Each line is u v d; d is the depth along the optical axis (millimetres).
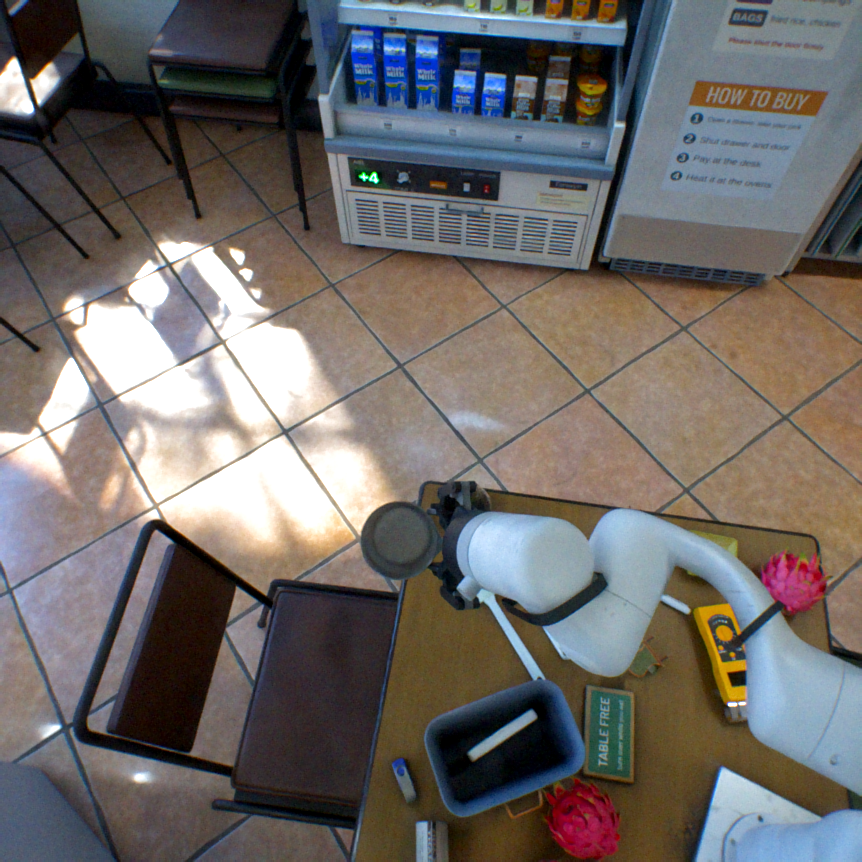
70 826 1595
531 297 2515
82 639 1908
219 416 2271
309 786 1301
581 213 2292
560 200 2260
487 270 2584
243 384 2335
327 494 2125
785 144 1962
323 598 1486
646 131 1997
